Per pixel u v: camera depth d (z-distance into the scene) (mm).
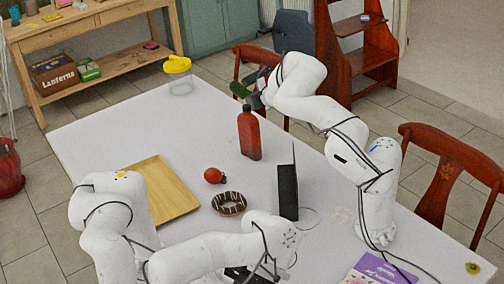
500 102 3202
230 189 1575
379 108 3274
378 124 3105
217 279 1259
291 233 1007
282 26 3721
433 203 1509
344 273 1232
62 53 3743
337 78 3200
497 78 3508
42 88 3483
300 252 1313
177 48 3913
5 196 2811
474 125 2988
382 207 1242
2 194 2789
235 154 1739
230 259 963
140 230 1227
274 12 4313
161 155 1778
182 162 1728
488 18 4639
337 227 1379
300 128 3152
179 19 4022
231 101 2072
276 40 3872
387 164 1114
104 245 880
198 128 1913
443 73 3643
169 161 1741
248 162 1691
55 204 2713
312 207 1464
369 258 1244
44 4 4962
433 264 1215
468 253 1228
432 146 1508
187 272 905
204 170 1676
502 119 3016
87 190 1140
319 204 1472
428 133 1499
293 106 1190
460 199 2418
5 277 2239
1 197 2806
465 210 2344
